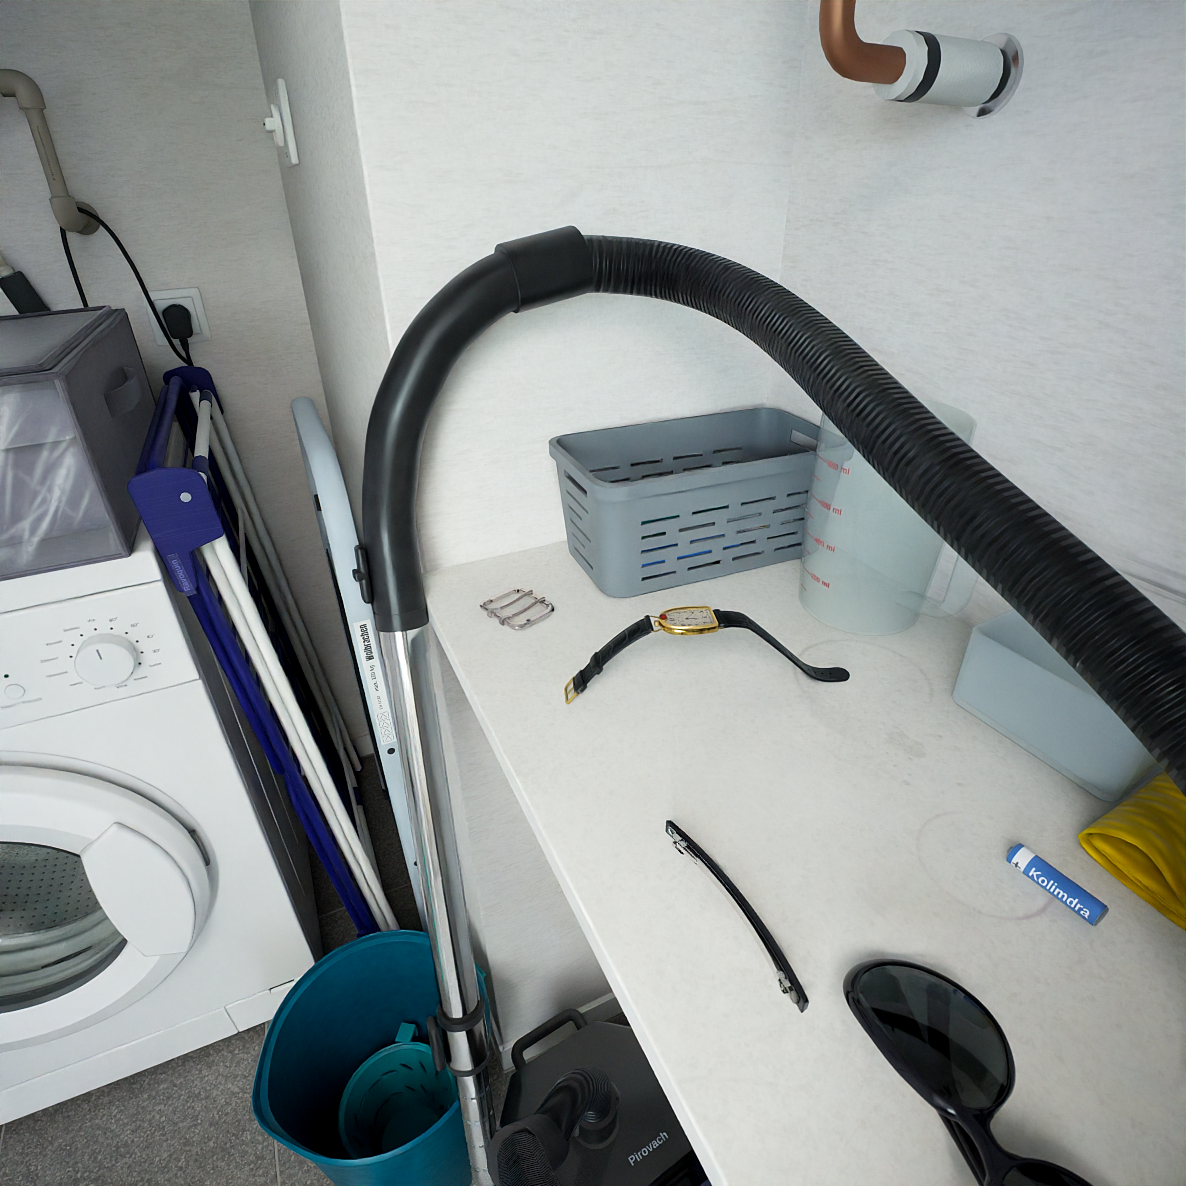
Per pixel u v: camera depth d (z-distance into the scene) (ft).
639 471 1.986
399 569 1.671
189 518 2.239
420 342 1.495
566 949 3.101
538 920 2.900
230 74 3.098
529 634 1.628
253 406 3.807
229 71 3.091
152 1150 3.023
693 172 1.709
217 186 3.276
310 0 1.535
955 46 1.185
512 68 1.433
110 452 2.198
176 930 2.717
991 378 1.449
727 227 1.818
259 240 3.458
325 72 1.559
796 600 1.746
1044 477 1.394
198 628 2.663
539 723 1.360
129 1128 3.097
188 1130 3.098
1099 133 1.149
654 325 1.860
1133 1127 0.747
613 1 1.454
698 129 1.664
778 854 1.087
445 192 1.490
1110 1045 0.825
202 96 3.091
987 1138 0.668
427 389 1.534
